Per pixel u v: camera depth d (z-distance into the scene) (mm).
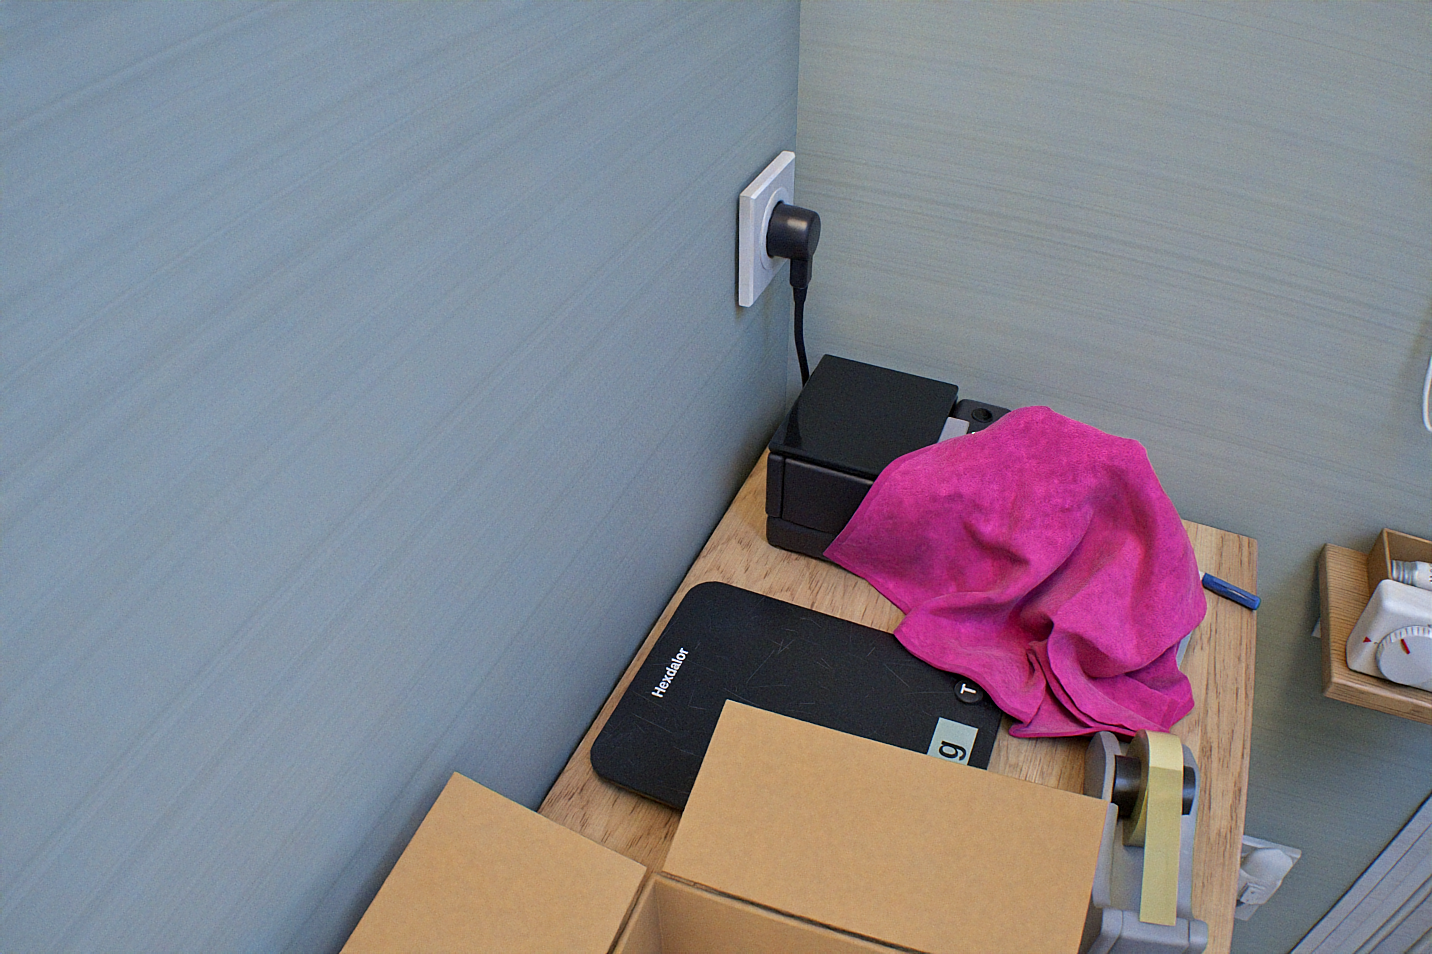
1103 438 592
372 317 344
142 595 273
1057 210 673
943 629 651
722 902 414
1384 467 668
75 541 246
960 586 669
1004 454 623
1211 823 546
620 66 458
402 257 351
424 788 458
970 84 645
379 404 361
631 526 620
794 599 697
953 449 646
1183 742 592
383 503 378
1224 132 588
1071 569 637
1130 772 516
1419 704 600
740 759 449
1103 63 598
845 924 400
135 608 272
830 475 669
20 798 240
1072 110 626
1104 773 525
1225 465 730
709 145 580
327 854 393
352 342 338
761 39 611
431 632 433
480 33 354
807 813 430
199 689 304
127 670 273
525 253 427
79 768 260
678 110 529
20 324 214
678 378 630
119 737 274
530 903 396
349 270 326
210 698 310
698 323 637
